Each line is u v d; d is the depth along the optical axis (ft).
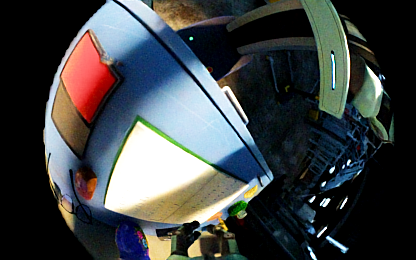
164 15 1.424
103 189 0.335
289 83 4.908
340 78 0.329
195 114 0.439
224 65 2.303
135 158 0.350
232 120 0.527
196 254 0.948
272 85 4.402
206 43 1.850
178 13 1.557
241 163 0.759
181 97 0.380
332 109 0.542
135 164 0.360
